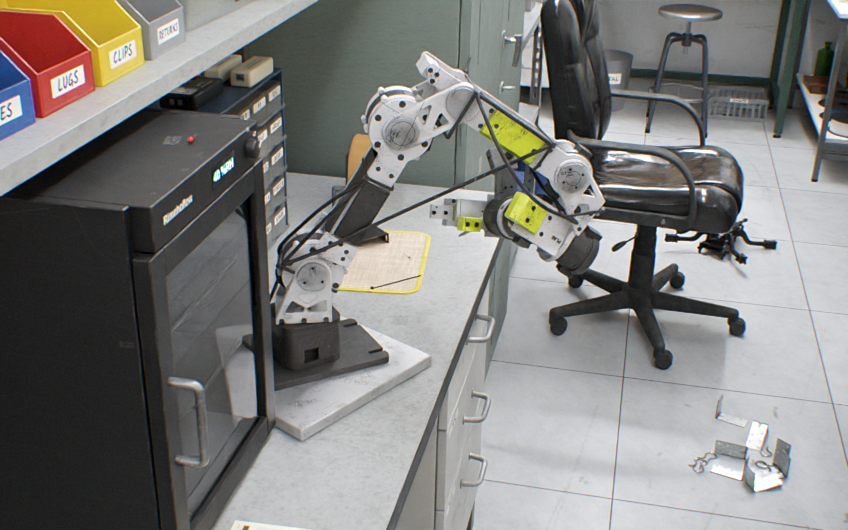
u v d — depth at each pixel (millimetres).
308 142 2223
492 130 1292
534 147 1357
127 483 1047
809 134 5332
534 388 3069
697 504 2594
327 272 1387
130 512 1063
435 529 1889
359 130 2186
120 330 970
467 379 1977
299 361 1431
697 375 3155
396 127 1314
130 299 953
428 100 1308
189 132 1113
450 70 1361
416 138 1324
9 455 1066
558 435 2853
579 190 1386
